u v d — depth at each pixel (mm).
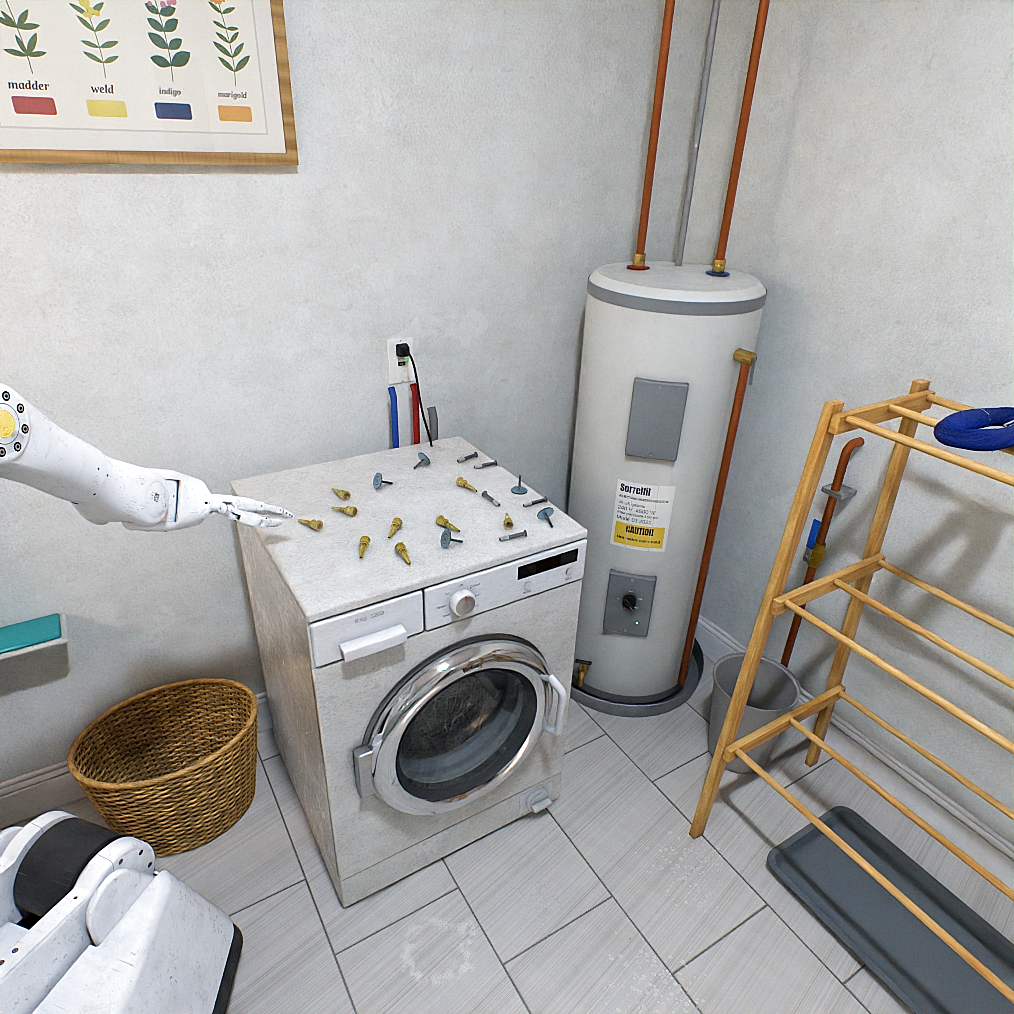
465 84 1576
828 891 1666
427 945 1530
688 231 2071
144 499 1003
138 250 1383
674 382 1670
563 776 1942
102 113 1253
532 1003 1436
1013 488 1477
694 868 1712
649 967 1506
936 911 1632
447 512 1502
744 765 1943
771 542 2068
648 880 1681
